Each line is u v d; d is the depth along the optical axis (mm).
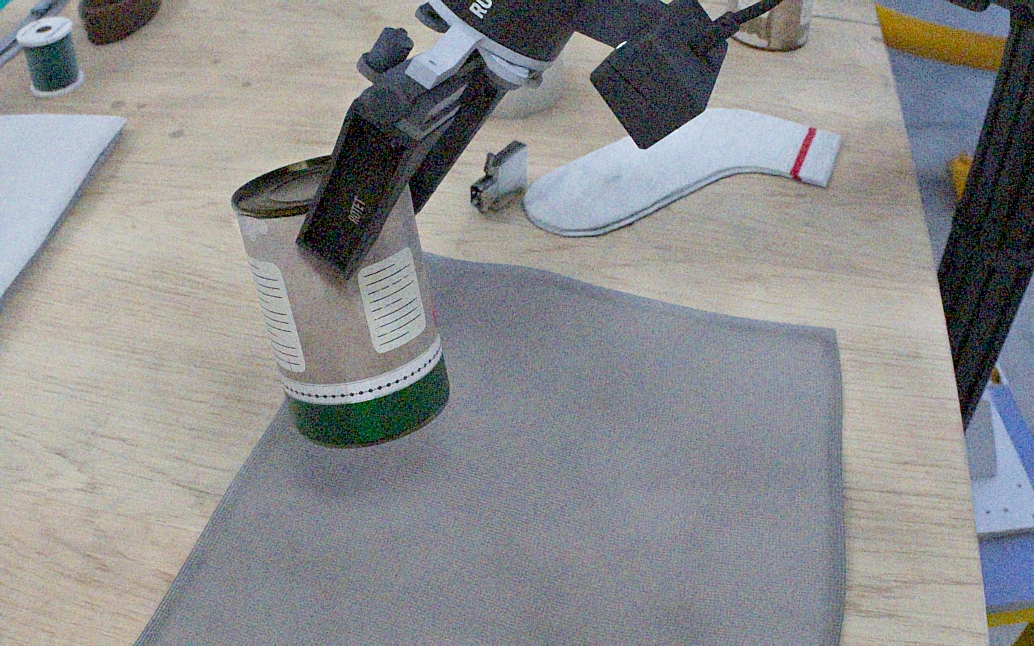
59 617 455
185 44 871
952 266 875
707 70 350
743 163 715
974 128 2449
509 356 576
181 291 627
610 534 489
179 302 619
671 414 545
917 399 553
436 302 614
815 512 494
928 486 508
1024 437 1081
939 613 451
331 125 764
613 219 668
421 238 662
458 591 468
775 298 616
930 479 511
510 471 518
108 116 748
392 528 495
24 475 519
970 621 447
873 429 538
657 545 485
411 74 333
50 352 588
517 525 495
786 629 447
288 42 866
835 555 474
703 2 922
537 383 562
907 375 567
